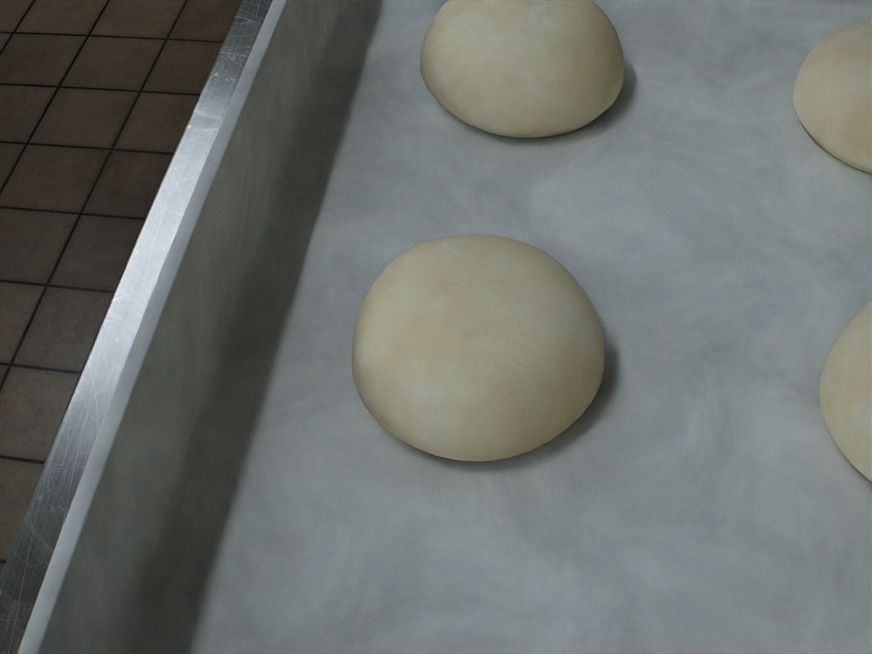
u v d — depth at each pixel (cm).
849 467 52.3
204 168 53.3
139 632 47.7
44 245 191.1
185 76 218.3
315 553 50.1
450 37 65.5
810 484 51.8
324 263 60.7
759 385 55.3
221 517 51.3
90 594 42.8
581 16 65.5
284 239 61.9
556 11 65.4
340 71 70.7
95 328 179.6
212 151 54.0
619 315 58.2
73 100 214.9
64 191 199.2
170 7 232.9
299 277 60.1
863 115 62.3
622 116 67.7
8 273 187.4
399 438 52.4
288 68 63.7
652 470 52.5
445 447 51.3
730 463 52.6
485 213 62.8
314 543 50.4
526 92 63.8
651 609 48.1
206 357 54.6
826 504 51.1
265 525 51.0
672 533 50.4
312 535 50.7
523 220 62.4
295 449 53.5
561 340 51.4
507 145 66.2
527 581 49.1
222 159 53.8
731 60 71.0
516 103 64.1
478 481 52.3
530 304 51.7
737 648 46.9
